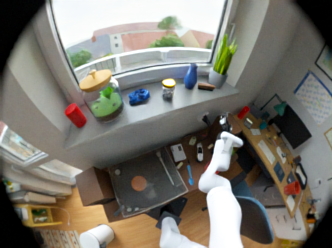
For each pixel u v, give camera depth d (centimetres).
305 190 43.4
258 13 20.8
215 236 8.6
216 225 10.7
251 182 125.5
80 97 38.6
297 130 62.1
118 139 52.8
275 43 38.4
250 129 99.0
